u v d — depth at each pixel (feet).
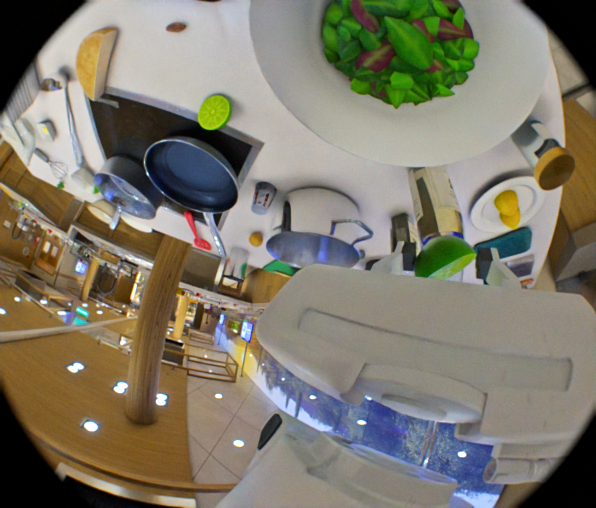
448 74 0.322
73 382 2.172
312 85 0.462
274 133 0.849
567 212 0.915
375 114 0.559
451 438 2.108
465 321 0.204
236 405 7.031
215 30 0.350
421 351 0.212
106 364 4.619
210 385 8.553
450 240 0.344
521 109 0.214
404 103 0.521
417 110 0.514
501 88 0.235
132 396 2.961
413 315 0.255
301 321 0.344
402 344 0.234
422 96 0.427
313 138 0.852
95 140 0.755
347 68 0.417
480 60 0.231
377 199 1.190
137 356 3.485
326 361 0.219
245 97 0.662
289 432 0.193
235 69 0.529
